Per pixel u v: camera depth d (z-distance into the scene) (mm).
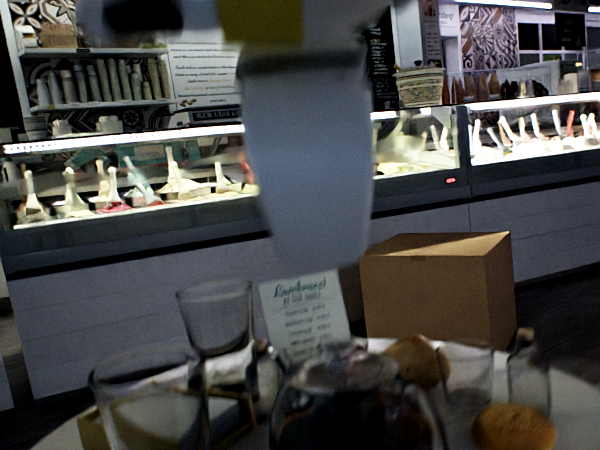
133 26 248
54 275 2383
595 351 2493
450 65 7684
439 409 659
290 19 236
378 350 854
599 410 621
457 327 2428
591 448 553
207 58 5505
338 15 240
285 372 528
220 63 5587
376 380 489
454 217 3159
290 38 243
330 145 246
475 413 642
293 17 235
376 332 2601
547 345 2610
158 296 2564
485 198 3255
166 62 5259
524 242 3382
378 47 6731
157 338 2585
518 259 3379
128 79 4882
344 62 296
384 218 2982
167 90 5086
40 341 2392
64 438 681
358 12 245
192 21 245
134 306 2528
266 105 265
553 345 2603
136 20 246
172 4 238
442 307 2437
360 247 274
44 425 2324
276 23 237
